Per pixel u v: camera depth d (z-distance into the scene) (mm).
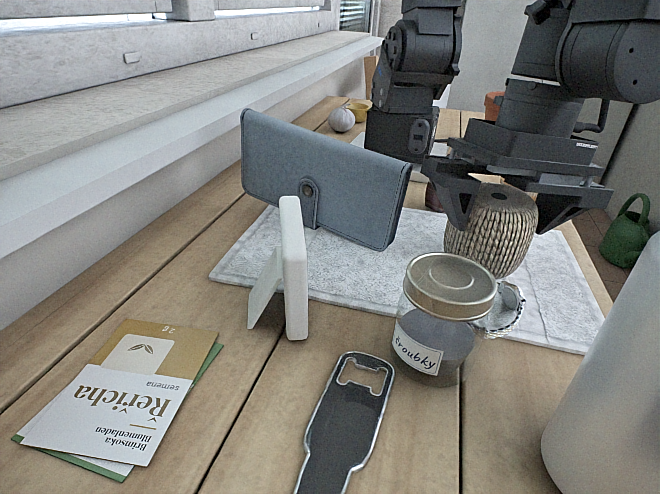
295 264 256
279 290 353
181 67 654
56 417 241
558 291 371
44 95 441
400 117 581
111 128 371
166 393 259
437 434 247
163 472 220
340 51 1022
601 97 260
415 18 511
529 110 301
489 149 313
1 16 405
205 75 606
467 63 2250
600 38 236
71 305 328
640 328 163
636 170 2052
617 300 183
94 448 226
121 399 253
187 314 326
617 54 227
